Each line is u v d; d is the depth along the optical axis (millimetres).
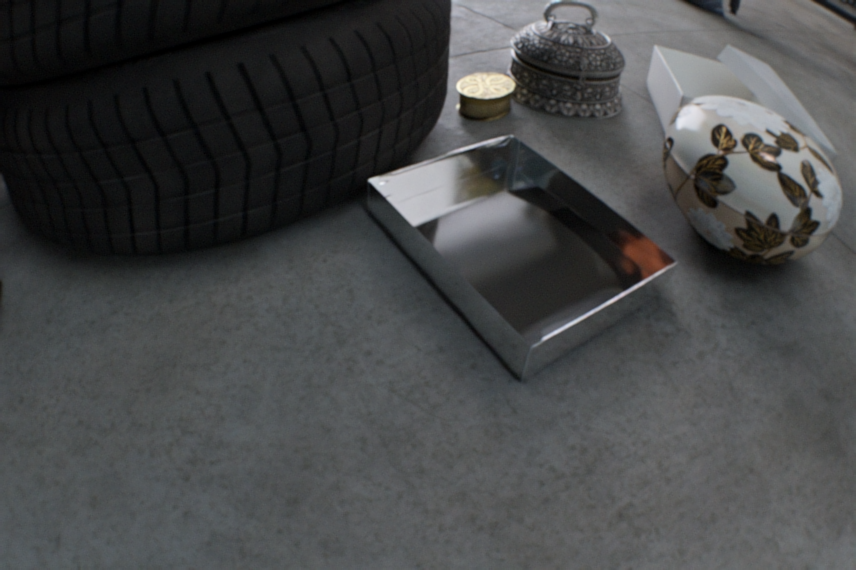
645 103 772
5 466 309
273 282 471
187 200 419
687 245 529
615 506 331
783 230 413
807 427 367
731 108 476
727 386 402
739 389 399
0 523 272
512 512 330
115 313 436
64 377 380
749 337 440
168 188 406
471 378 407
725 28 1241
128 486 321
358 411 383
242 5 333
